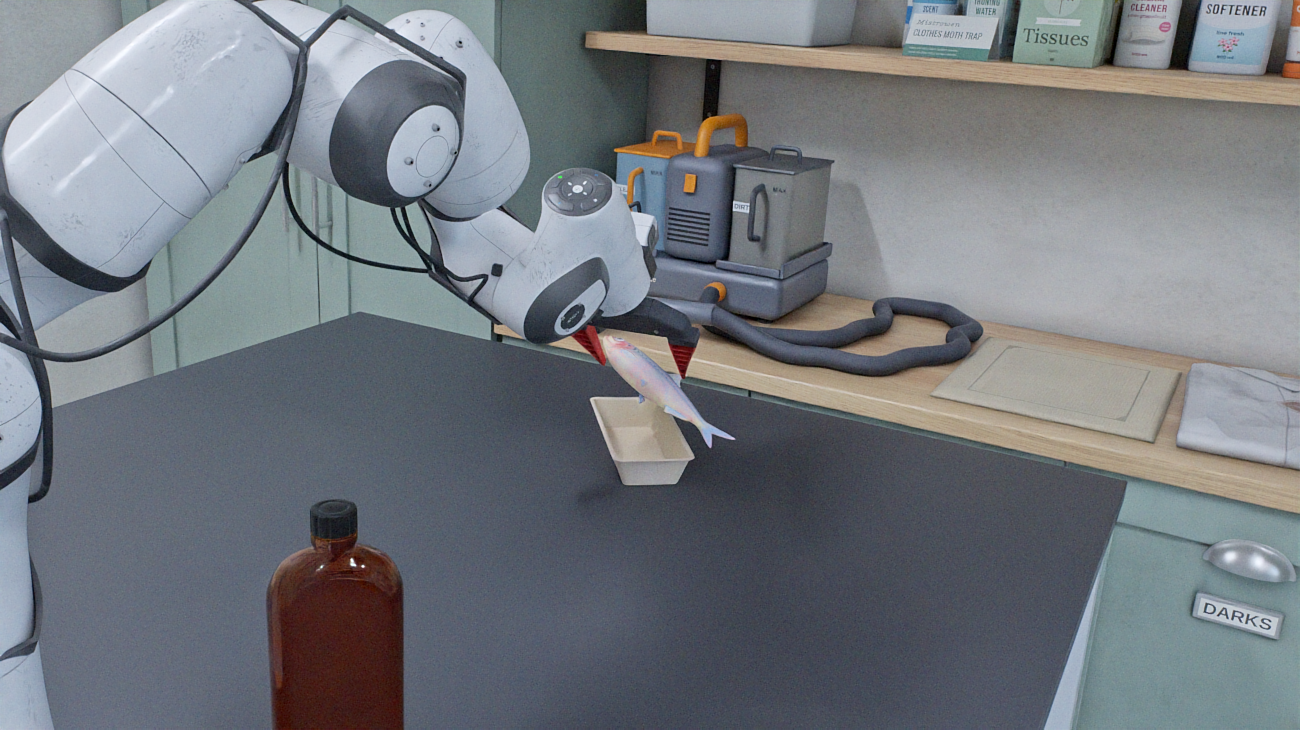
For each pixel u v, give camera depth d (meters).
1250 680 1.551
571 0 2.030
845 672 1.039
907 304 2.107
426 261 1.203
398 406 1.605
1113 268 1.991
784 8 1.901
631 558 1.220
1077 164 1.978
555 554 1.220
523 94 1.960
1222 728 1.585
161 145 0.705
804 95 2.179
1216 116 1.862
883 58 1.810
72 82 0.704
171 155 0.710
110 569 1.146
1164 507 1.541
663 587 1.165
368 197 0.810
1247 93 1.588
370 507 1.303
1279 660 1.528
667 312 1.343
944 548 1.282
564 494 1.361
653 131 2.350
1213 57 1.712
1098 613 1.627
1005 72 1.729
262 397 1.611
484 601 1.122
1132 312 1.994
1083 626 1.509
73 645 1.020
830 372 1.783
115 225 0.700
